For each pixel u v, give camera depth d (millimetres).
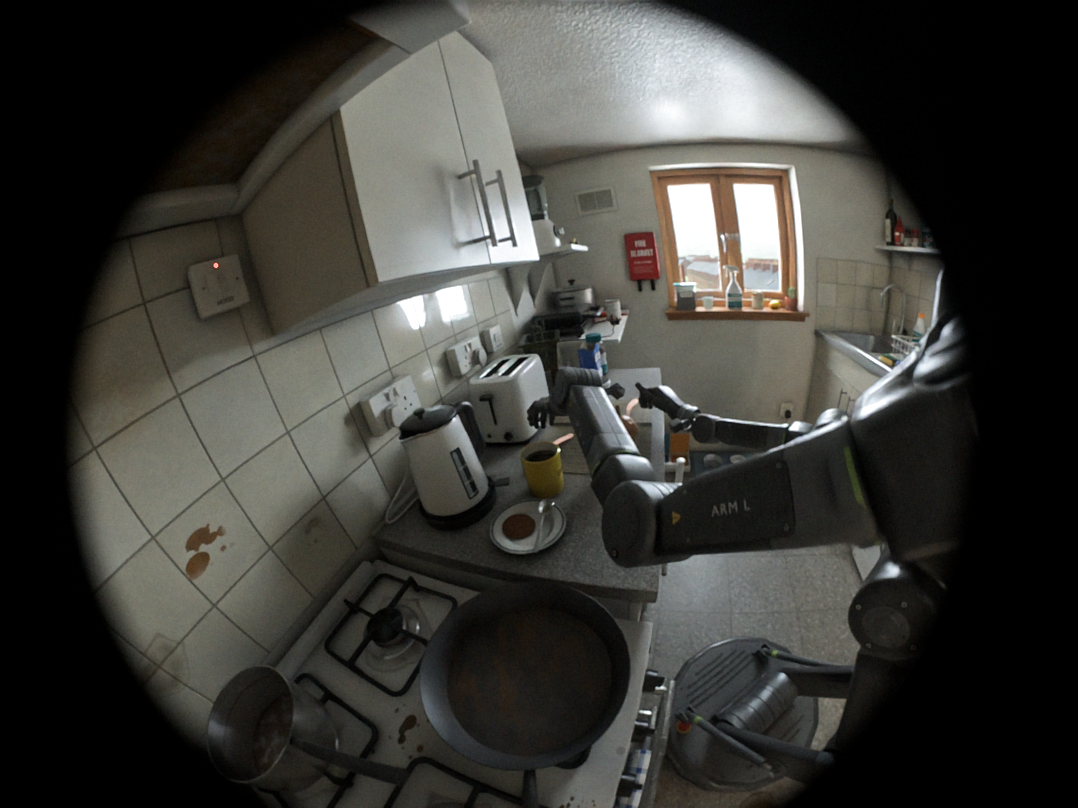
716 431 635
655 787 257
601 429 433
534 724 284
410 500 751
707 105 707
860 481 107
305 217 296
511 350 1312
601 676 325
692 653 963
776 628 902
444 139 381
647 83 616
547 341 1041
